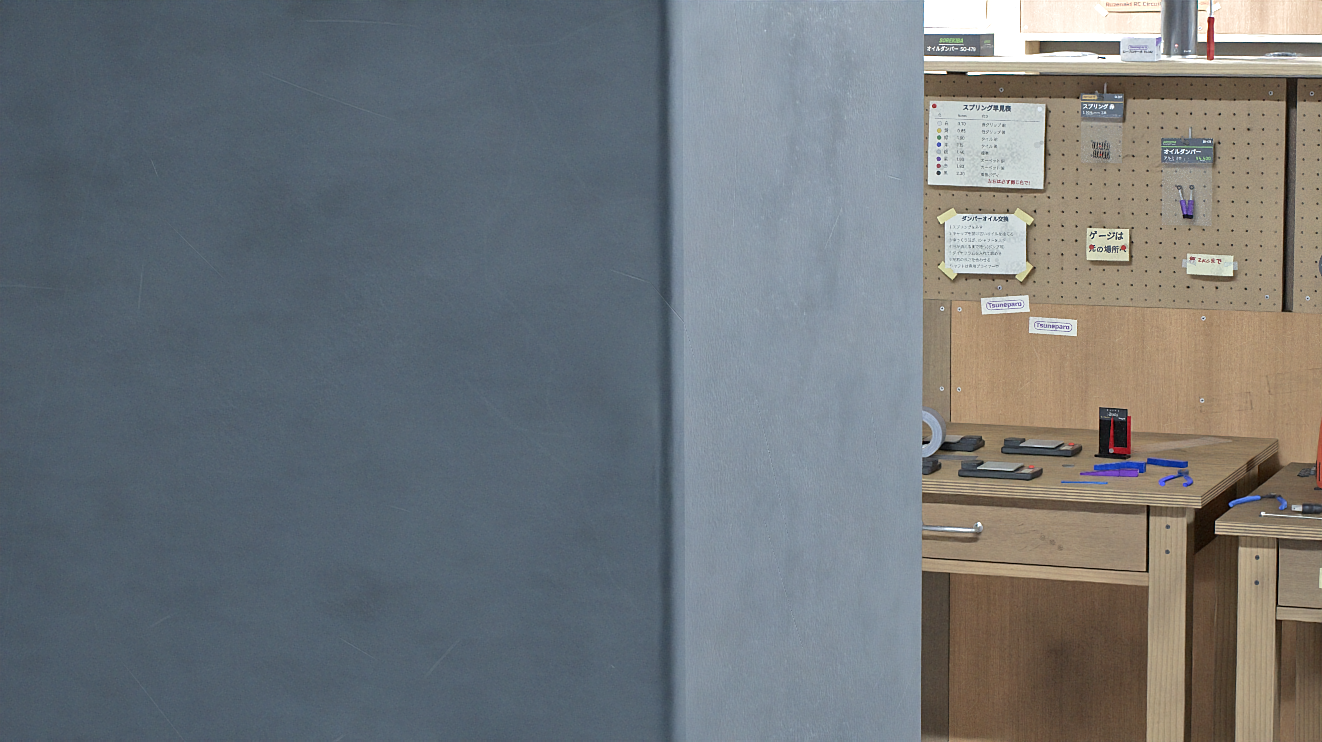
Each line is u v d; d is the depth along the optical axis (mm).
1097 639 5924
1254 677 5230
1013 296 5901
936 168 5898
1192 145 5725
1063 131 5832
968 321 5938
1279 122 5693
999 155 5853
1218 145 5736
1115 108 5765
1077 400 5883
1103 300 5844
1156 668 5286
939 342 5963
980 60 5764
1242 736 5249
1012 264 5868
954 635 6021
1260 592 5210
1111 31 8523
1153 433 5826
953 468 5457
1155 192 5786
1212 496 5268
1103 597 5911
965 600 6005
